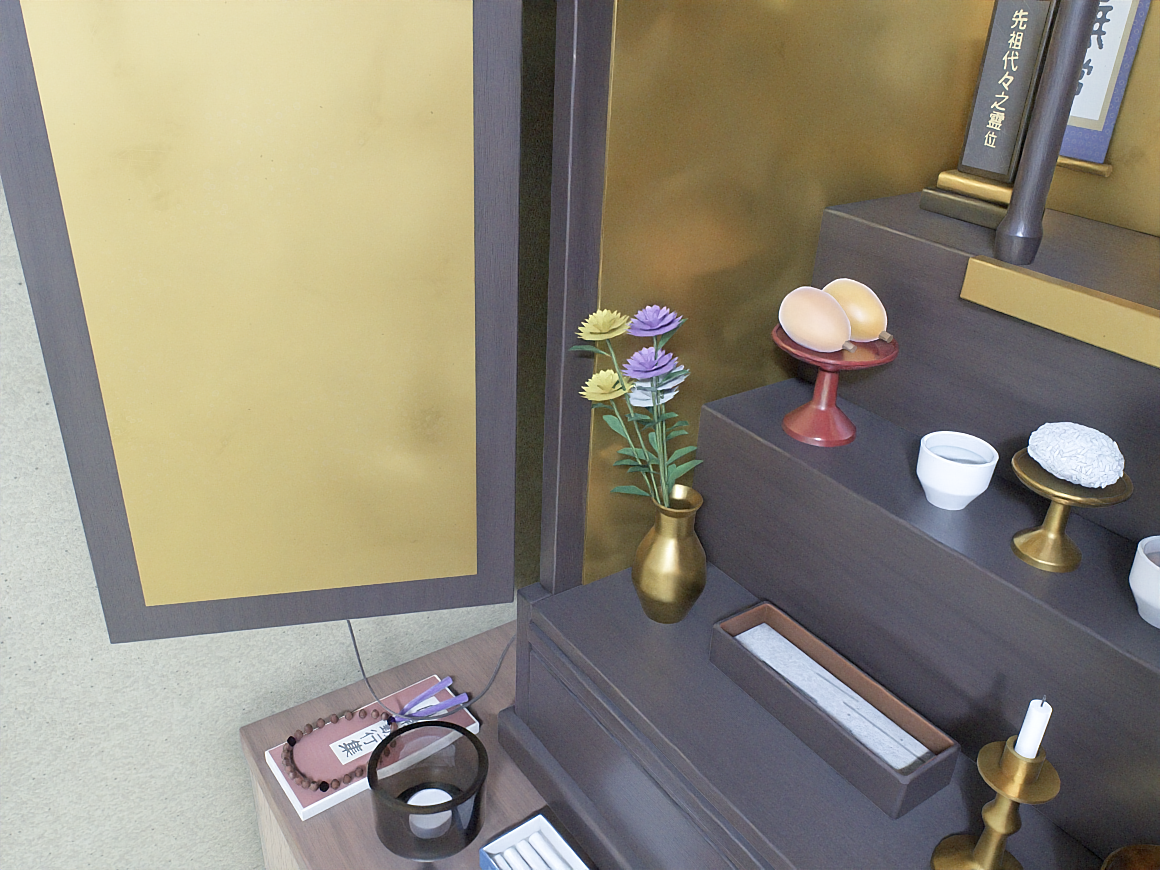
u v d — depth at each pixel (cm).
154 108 54.1
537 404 92.0
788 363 82.5
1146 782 53.5
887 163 79.2
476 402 67.2
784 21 66.7
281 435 65.0
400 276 61.7
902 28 73.7
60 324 58.5
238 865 94.1
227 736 86.9
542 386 91.4
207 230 57.8
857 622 69.3
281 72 54.6
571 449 72.2
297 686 89.2
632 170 64.4
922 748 62.1
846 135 75.0
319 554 70.0
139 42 52.4
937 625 63.2
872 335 70.4
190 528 66.7
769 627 72.3
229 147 55.9
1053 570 59.1
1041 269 64.4
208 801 88.7
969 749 63.4
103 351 59.8
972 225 73.8
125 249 57.2
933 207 76.4
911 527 63.2
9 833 78.2
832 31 69.7
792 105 70.4
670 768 64.4
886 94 75.7
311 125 56.3
